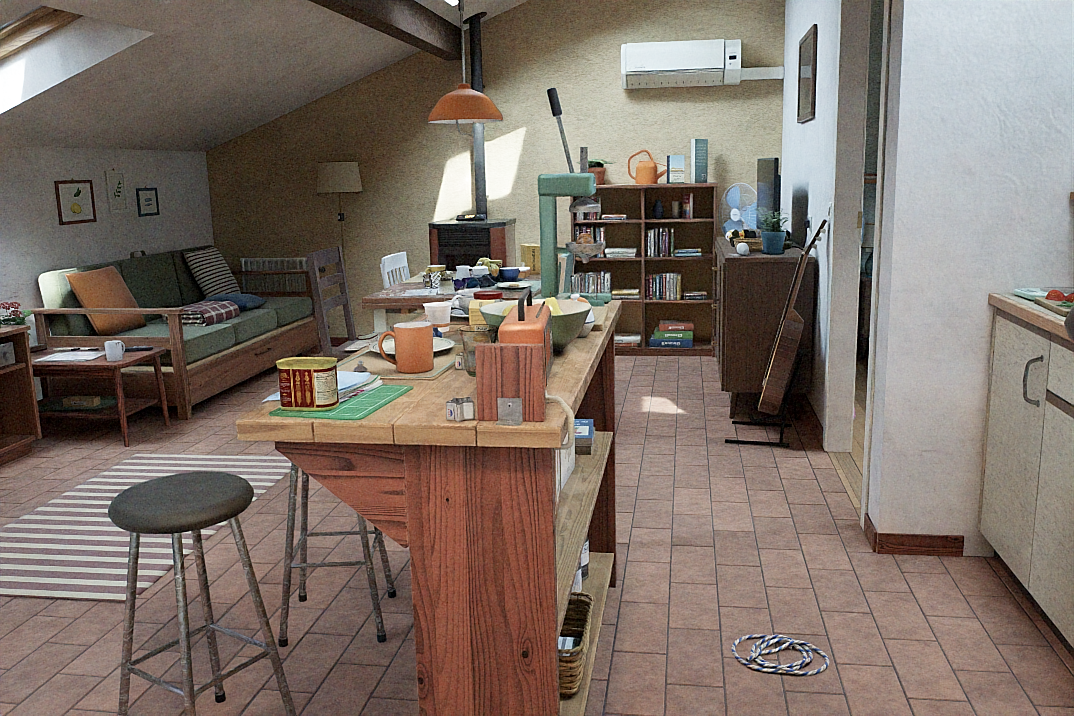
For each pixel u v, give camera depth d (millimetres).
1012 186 2832
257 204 7011
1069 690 2284
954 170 2849
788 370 4299
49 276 5078
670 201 6496
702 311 6616
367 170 6823
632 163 6511
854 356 4138
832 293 4098
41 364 4538
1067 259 2848
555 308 1964
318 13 4858
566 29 6398
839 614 2709
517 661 1566
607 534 2888
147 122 5577
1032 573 2563
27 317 5096
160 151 6386
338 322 7099
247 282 7092
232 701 2335
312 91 6490
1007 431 2777
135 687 2408
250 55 5098
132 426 4971
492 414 1477
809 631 2616
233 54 4960
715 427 4681
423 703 1611
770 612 2738
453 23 6200
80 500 3818
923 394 3000
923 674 2378
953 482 3042
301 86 6227
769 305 4624
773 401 4308
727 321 4673
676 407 5097
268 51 5159
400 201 6831
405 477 1531
